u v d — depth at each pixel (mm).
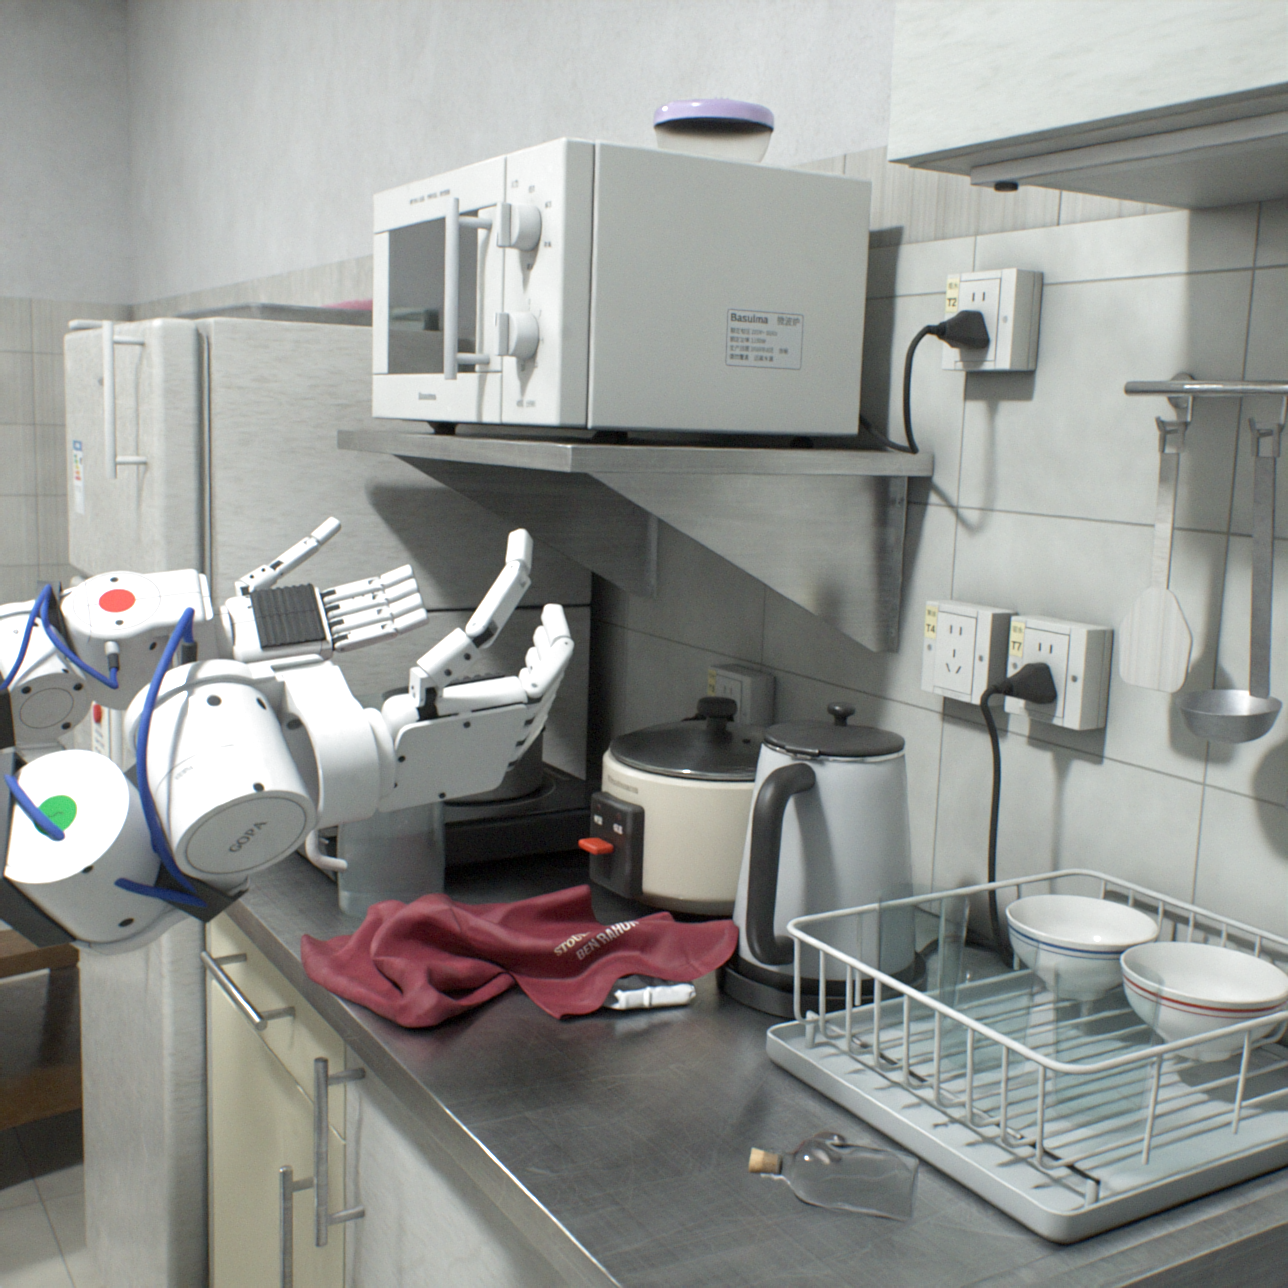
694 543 1788
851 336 1421
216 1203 1727
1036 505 1311
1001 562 1351
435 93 2387
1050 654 1260
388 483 1774
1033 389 1307
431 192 1475
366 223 2675
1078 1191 926
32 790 771
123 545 1793
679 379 1330
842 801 1179
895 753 1198
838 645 1561
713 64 1716
